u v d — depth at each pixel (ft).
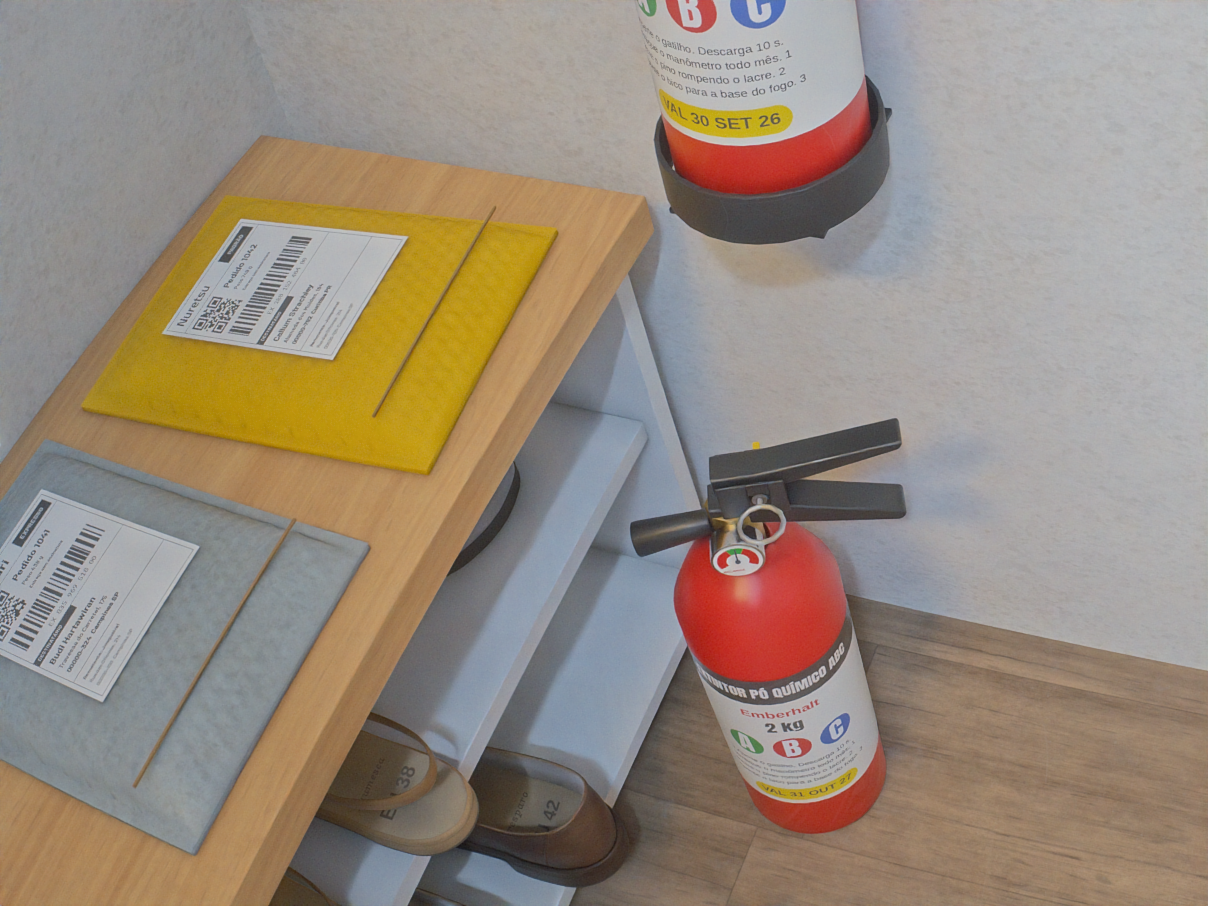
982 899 3.543
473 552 3.238
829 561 3.180
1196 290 3.014
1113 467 3.470
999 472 3.589
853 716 3.398
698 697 3.927
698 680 3.963
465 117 3.180
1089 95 2.736
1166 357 3.171
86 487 2.427
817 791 3.482
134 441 2.610
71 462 2.489
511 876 3.357
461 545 2.569
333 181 3.119
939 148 2.915
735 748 3.409
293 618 2.296
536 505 3.359
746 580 3.018
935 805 3.719
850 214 2.642
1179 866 3.600
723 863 3.599
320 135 3.350
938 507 3.752
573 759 3.583
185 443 2.609
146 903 1.973
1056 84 2.737
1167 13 2.570
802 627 3.069
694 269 3.345
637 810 3.693
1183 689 3.946
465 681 3.036
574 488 3.394
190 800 2.062
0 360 2.548
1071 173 2.879
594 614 3.879
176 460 2.580
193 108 3.010
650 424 3.535
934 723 3.881
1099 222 2.950
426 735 2.943
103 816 2.068
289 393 2.596
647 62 2.937
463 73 3.084
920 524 3.824
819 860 3.610
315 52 3.151
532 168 3.243
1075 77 2.715
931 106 2.845
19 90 2.490
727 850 3.624
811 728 3.288
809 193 2.552
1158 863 3.606
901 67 2.795
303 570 2.349
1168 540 3.616
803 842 3.644
